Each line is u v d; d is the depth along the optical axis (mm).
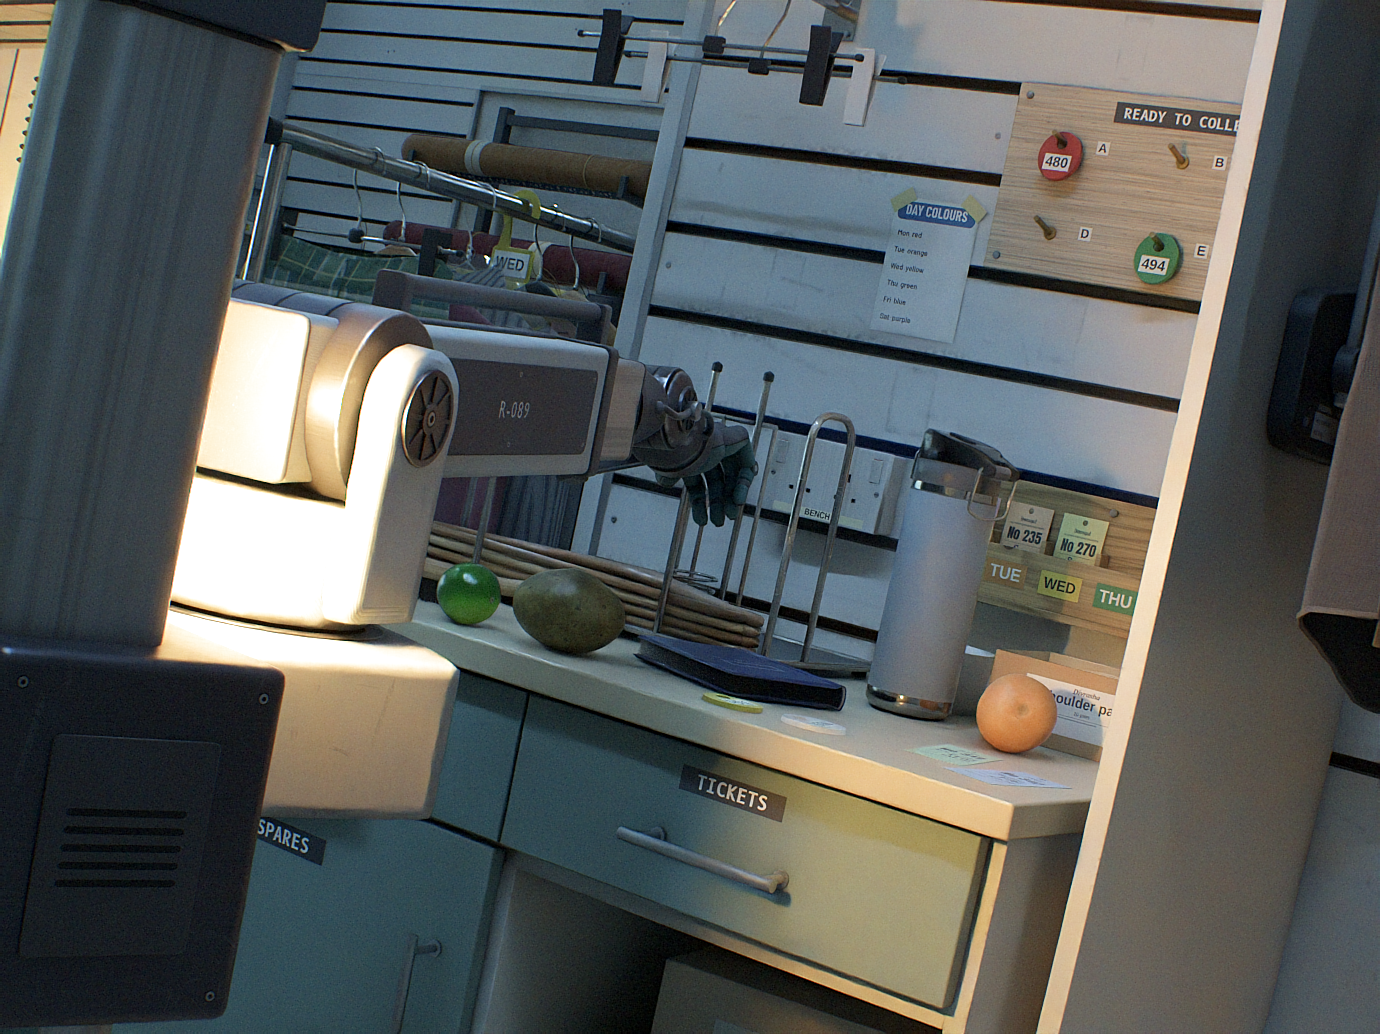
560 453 1453
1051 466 2137
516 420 1374
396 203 6469
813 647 2194
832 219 2300
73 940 885
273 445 1115
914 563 1859
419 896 1796
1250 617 1693
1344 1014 1930
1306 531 1763
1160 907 1665
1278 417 1624
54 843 869
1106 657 2089
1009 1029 1590
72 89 855
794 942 1587
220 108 894
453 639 1777
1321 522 1427
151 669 891
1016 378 2181
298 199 6713
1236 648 1681
